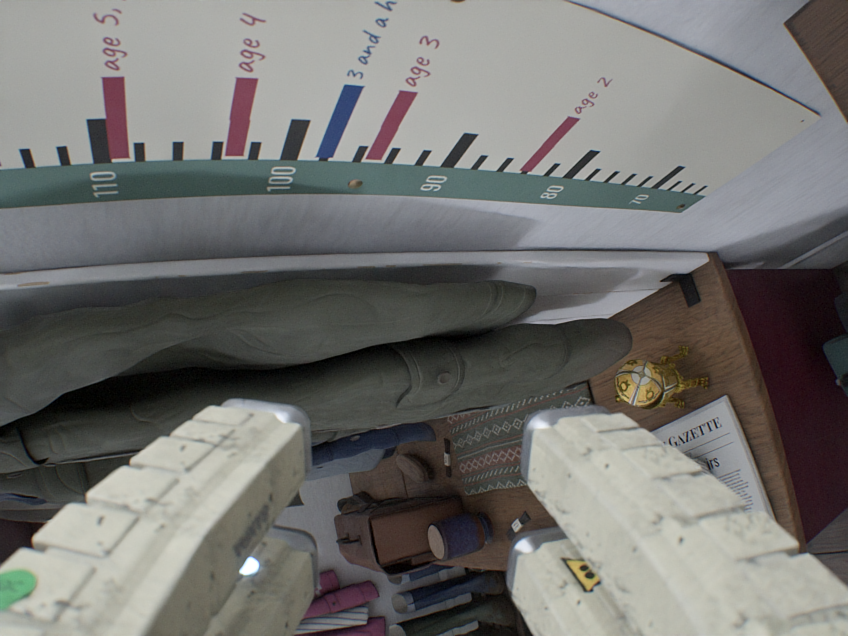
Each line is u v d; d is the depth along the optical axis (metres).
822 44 0.191
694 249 0.603
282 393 0.386
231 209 0.315
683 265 0.608
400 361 0.433
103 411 0.338
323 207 0.341
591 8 0.217
